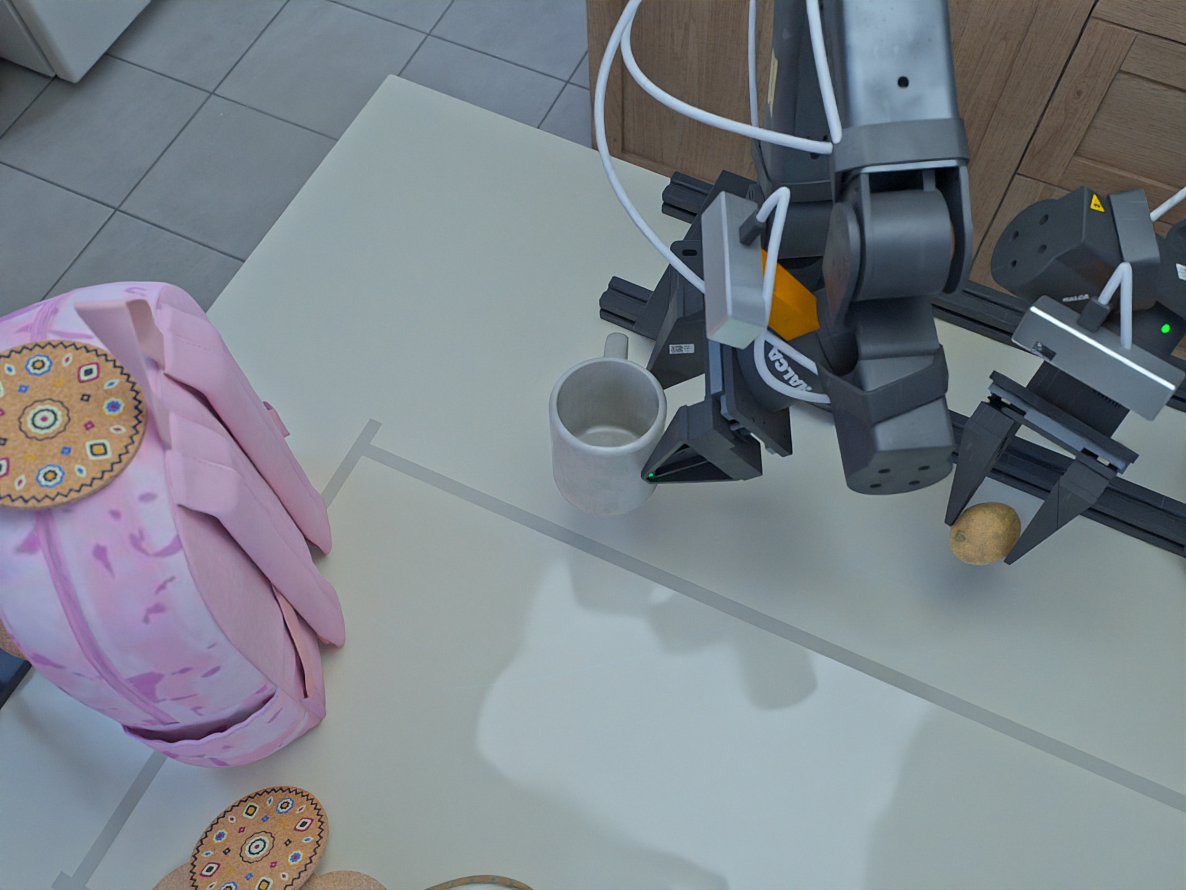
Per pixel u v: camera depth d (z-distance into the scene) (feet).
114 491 1.877
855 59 1.877
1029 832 2.589
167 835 2.632
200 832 2.633
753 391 2.256
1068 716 2.705
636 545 2.929
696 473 2.443
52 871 2.602
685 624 2.831
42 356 1.945
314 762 2.699
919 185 1.920
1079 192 2.146
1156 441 3.027
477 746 2.707
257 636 2.202
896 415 1.976
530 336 3.225
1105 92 4.731
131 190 7.166
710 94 5.827
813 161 2.554
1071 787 2.631
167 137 7.357
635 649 2.805
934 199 1.872
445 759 2.695
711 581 2.880
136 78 7.599
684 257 3.151
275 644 2.316
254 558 2.171
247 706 2.317
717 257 2.034
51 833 2.641
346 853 2.605
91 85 7.580
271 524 2.221
